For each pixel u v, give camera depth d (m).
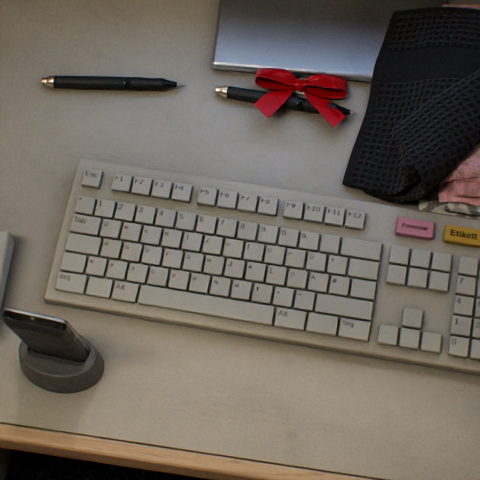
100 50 1.223
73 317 1.091
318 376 1.064
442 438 1.037
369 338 1.066
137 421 1.047
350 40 1.210
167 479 1.778
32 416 1.050
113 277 1.088
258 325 1.074
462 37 1.160
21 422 1.047
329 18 1.223
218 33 1.216
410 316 1.067
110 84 1.192
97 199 1.124
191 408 1.052
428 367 1.066
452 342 1.057
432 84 1.149
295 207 1.110
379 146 1.158
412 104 1.157
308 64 1.198
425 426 1.042
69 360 1.045
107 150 1.170
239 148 1.170
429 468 1.025
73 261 1.094
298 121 1.183
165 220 1.108
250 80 1.205
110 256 1.096
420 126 1.120
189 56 1.219
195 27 1.235
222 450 1.034
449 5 1.213
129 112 1.190
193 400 1.055
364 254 1.090
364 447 1.034
